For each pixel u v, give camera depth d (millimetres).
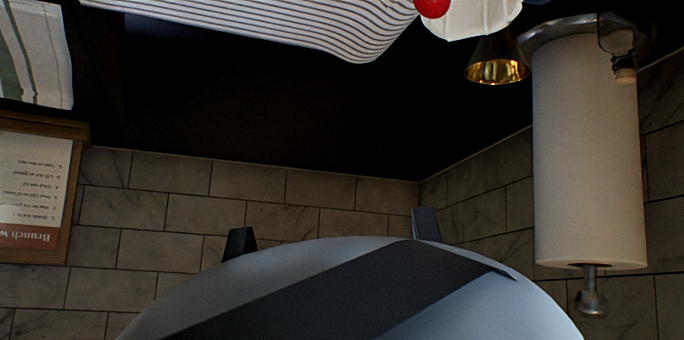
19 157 1049
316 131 1023
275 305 63
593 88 590
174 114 976
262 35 666
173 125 1036
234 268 83
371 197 1322
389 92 827
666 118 663
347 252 81
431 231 109
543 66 627
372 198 1322
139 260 1172
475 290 76
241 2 596
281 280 77
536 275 870
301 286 67
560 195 581
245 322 59
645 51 640
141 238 1182
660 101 675
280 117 960
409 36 659
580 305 582
